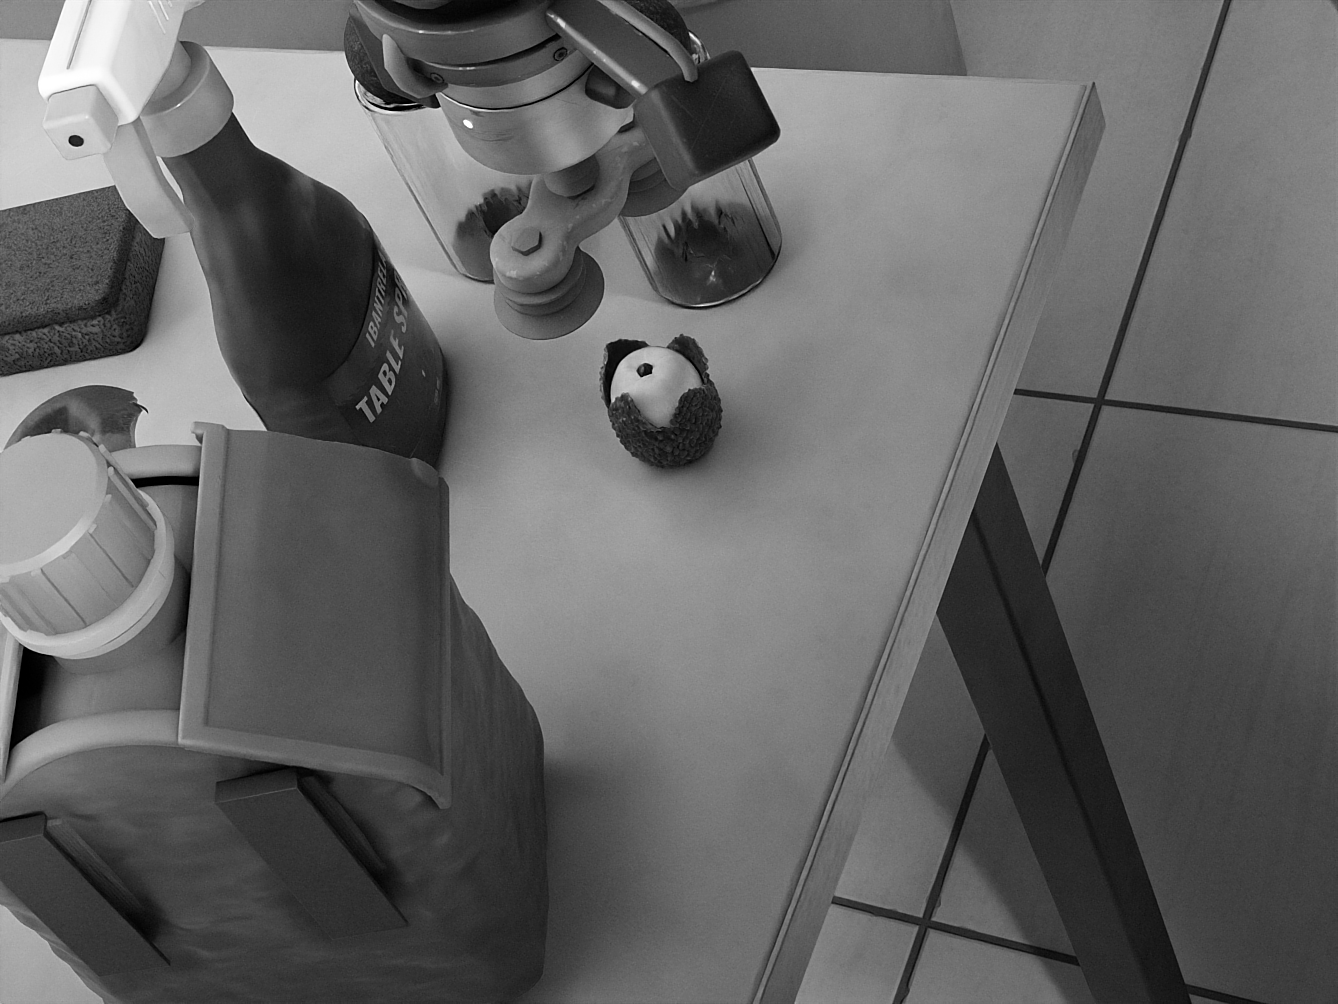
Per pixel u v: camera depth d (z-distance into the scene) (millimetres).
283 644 587
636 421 745
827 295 791
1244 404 1552
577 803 701
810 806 667
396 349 792
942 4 1779
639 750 704
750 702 698
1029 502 1576
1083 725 1019
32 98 1072
